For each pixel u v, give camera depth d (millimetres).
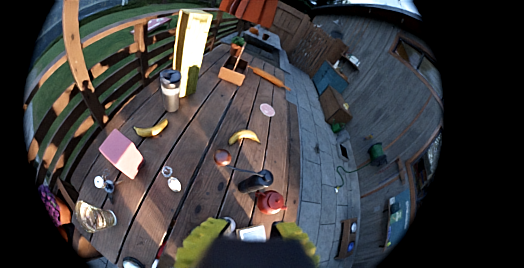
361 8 1620
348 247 527
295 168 933
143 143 417
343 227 923
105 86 637
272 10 1110
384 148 1088
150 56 1017
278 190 468
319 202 1189
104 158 306
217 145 527
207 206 359
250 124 661
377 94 1540
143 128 430
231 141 536
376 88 1585
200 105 636
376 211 654
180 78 448
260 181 317
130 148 243
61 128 276
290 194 770
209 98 686
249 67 1086
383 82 1380
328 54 3188
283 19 3042
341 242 686
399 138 804
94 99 489
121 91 838
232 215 360
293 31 3193
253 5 1132
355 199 1218
